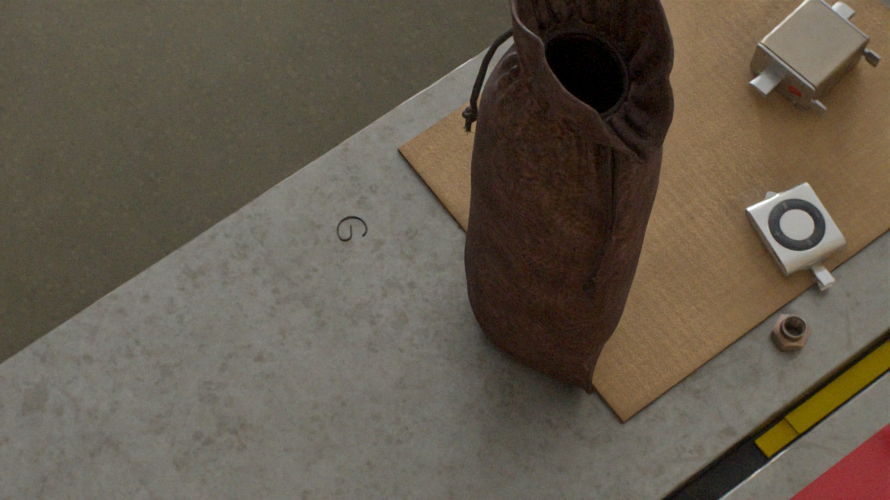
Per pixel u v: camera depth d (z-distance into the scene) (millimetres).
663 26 699
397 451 954
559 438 957
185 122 1884
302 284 992
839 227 1004
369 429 958
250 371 971
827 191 1013
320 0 1945
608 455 954
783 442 972
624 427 960
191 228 1835
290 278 993
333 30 1930
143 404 963
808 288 993
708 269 993
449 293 990
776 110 1033
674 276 991
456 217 1004
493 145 780
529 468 951
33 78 1903
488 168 798
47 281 1810
